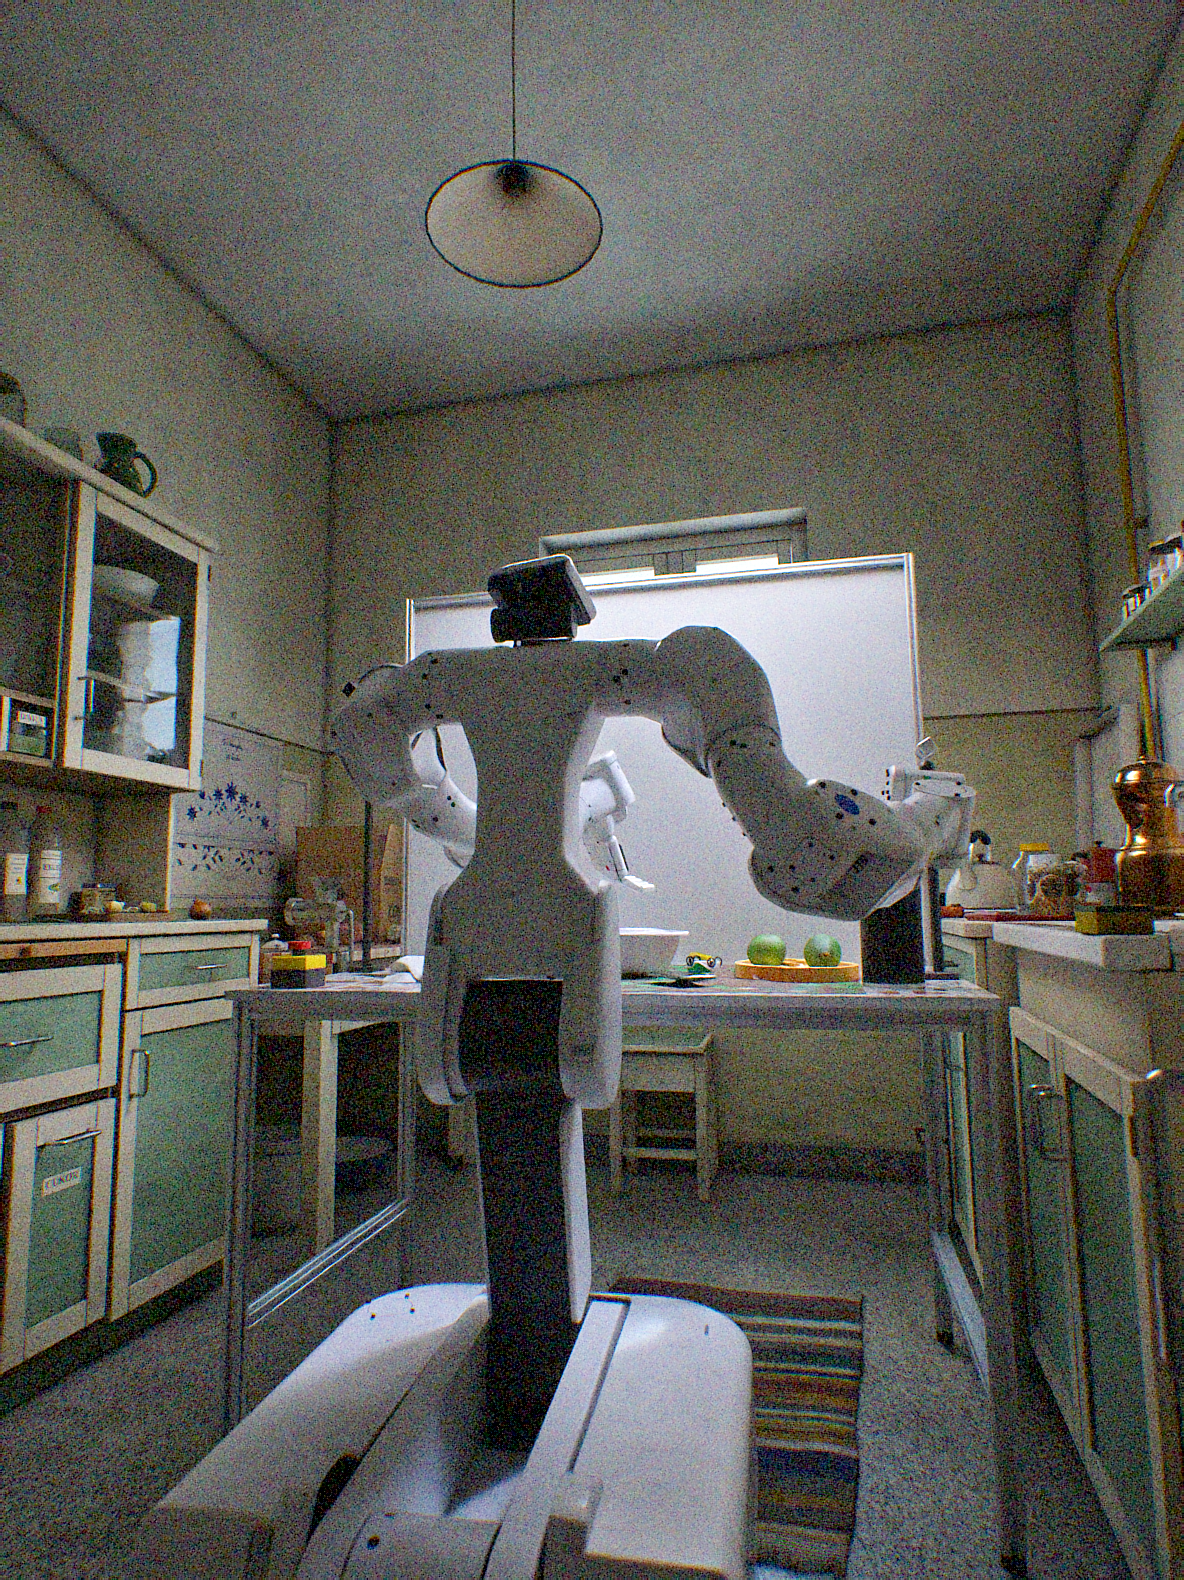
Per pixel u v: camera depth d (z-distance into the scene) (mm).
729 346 3416
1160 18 2165
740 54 2245
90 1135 1778
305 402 3719
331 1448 898
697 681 1074
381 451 3844
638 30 2180
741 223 2801
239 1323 1550
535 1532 777
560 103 2376
